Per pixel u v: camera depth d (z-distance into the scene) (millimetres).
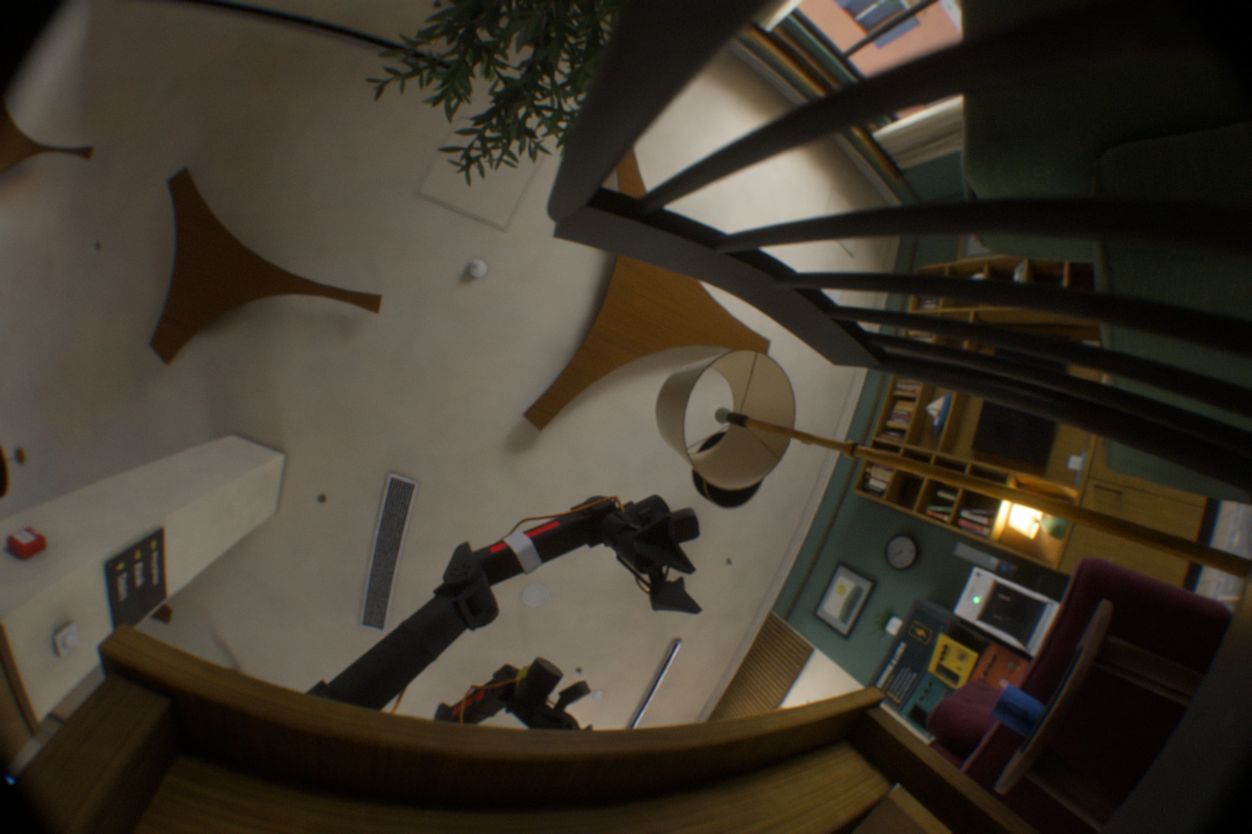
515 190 1988
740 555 3173
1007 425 1892
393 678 329
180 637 1513
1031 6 177
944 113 1808
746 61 2313
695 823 205
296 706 134
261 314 1569
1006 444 1871
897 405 2674
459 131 491
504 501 2332
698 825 204
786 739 286
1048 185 234
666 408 1018
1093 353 111
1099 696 351
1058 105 182
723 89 2313
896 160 2529
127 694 75
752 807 230
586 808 198
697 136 2325
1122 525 219
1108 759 274
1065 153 195
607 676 2912
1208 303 108
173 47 804
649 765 219
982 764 500
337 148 1534
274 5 1037
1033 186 249
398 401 1986
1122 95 118
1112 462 444
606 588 2731
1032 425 1728
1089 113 154
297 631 1905
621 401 2501
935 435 2347
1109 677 350
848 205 2961
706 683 3403
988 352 2172
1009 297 118
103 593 491
